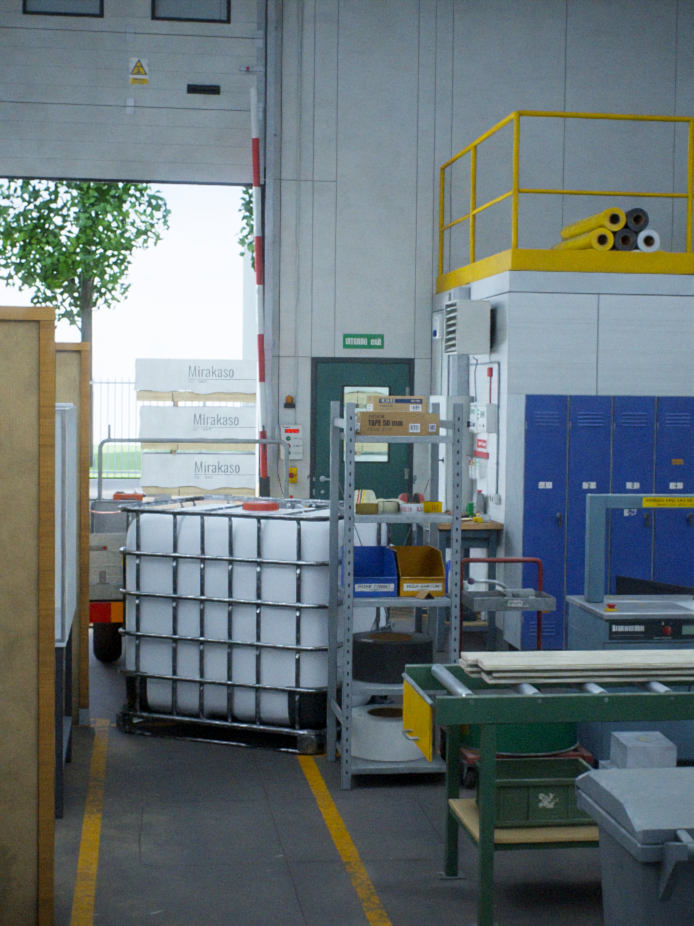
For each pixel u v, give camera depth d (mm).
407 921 5068
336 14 12696
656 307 10415
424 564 7196
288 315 12768
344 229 12797
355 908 5190
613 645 6843
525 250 10288
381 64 12770
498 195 12965
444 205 12905
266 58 12630
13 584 4601
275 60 12645
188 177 12531
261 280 12370
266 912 5139
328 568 7405
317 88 12705
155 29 12434
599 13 13008
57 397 7890
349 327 12845
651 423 9932
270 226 12591
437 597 6838
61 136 12372
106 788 6717
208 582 7581
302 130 12706
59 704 6203
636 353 10412
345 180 12777
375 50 12757
